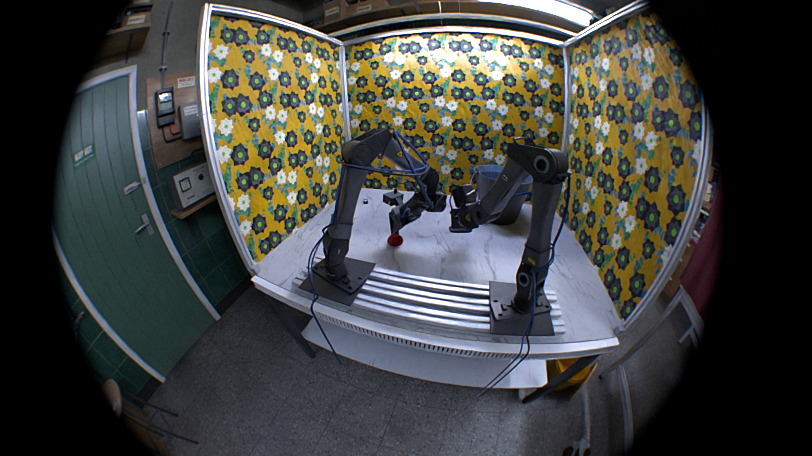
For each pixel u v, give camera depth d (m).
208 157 0.478
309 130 0.964
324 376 0.957
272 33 0.550
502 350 0.392
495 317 0.430
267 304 1.452
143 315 0.552
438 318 0.471
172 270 0.866
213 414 0.508
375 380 0.948
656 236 0.221
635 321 0.230
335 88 1.092
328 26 1.341
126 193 0.497
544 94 0.789
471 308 0.485
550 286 0.538
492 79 0.871
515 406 0.651
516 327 0.398
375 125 1.230
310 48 0.795
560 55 0.623
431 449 0.537
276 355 1.046
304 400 0.792
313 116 0.969
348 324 0.525
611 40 0.225
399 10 1.151
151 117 0.566
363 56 1.026
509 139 0.996
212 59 0.370
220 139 0.516
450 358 0.854
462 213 0.614
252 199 0.702
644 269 0.256
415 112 1.114
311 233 0.951
